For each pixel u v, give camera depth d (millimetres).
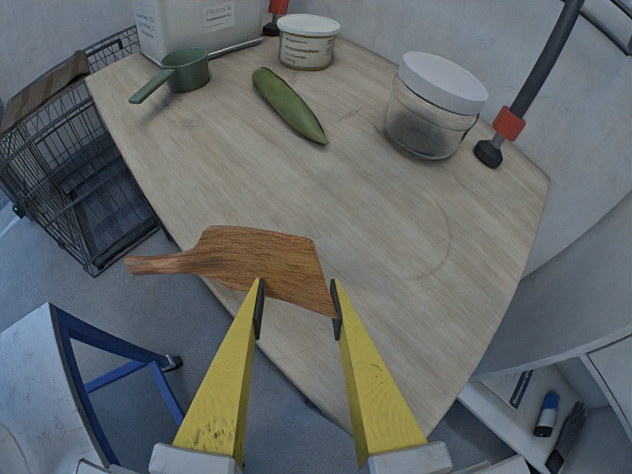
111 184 1014
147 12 301
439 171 318
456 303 232
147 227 924
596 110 234
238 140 305
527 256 270
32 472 117
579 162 305
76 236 837
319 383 189
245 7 367
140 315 797
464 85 247
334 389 188
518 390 490
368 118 353
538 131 344
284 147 306
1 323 624
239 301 215
